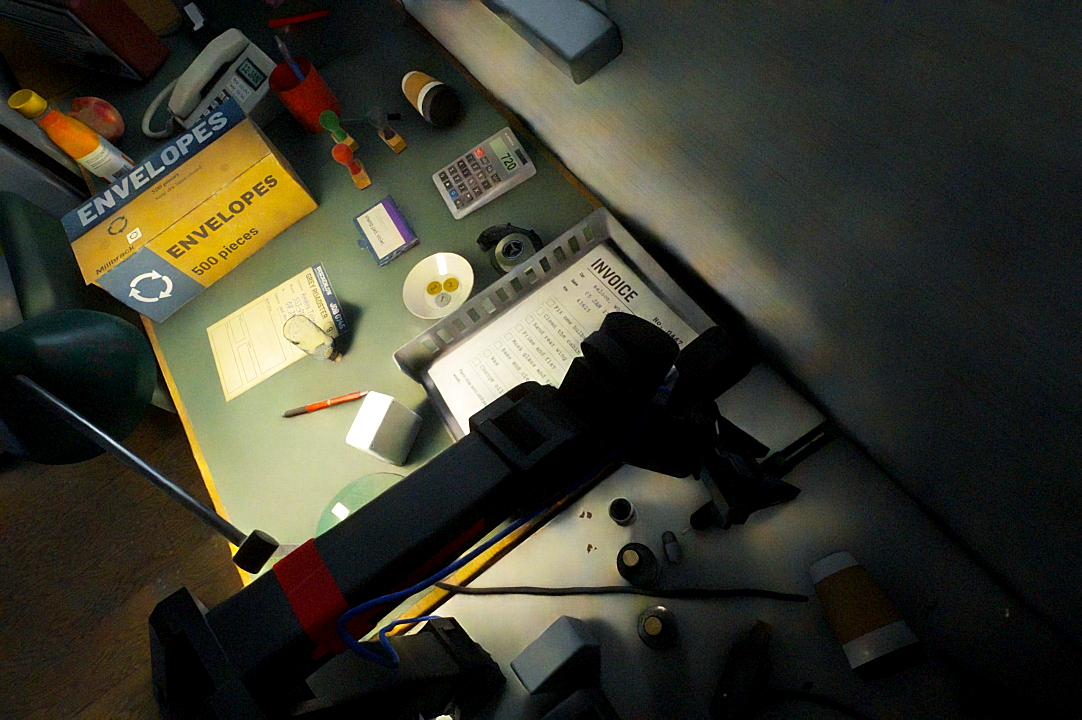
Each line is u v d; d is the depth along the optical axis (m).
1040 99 0.287
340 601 0.357
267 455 0.914
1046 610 0.613
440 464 0.421
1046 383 0.400
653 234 0.858
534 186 0.986
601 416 0.470
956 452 0.551
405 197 1.048
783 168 0.489
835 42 0.362
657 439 0.507
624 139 0.727
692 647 0.676
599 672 0.689
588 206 0.944
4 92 1.481
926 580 0.646
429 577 0.377
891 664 0.573
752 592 0.672
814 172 0.459
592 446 0.452
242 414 0.955
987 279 0.382
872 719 0.613
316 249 1.052
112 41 1.287
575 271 0.884
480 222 0.986
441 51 1.171
